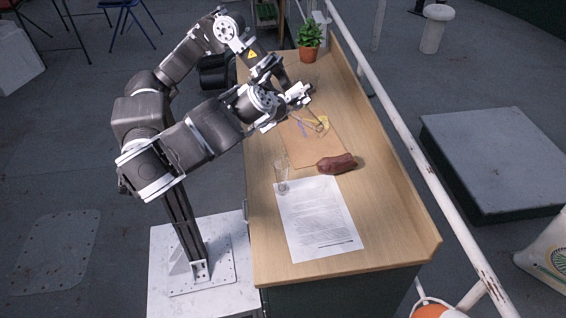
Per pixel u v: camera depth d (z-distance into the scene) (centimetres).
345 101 146.7
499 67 323.2
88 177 229.5
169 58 89.9
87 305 169.7
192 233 115.6
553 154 214.4
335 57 168.0
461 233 85.6
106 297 172.4
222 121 57.7
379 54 341.7
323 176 116.8
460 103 284.0
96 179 228.2
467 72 317.3
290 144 127.5
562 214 154.6
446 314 79.3
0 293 174.0
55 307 169.0
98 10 424.6
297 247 97.9
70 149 248.8
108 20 383.4
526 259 176.5
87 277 180.0
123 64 332.2
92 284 177.3
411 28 381.9
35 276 180.1
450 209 90.4
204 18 76.9
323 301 111.0
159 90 91.3
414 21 394.5
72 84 308.6
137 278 179.4
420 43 344.6
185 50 92.3
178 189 97.7
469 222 202.2
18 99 293.3
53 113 279.0
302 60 168.3
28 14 419.2
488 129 231.6
